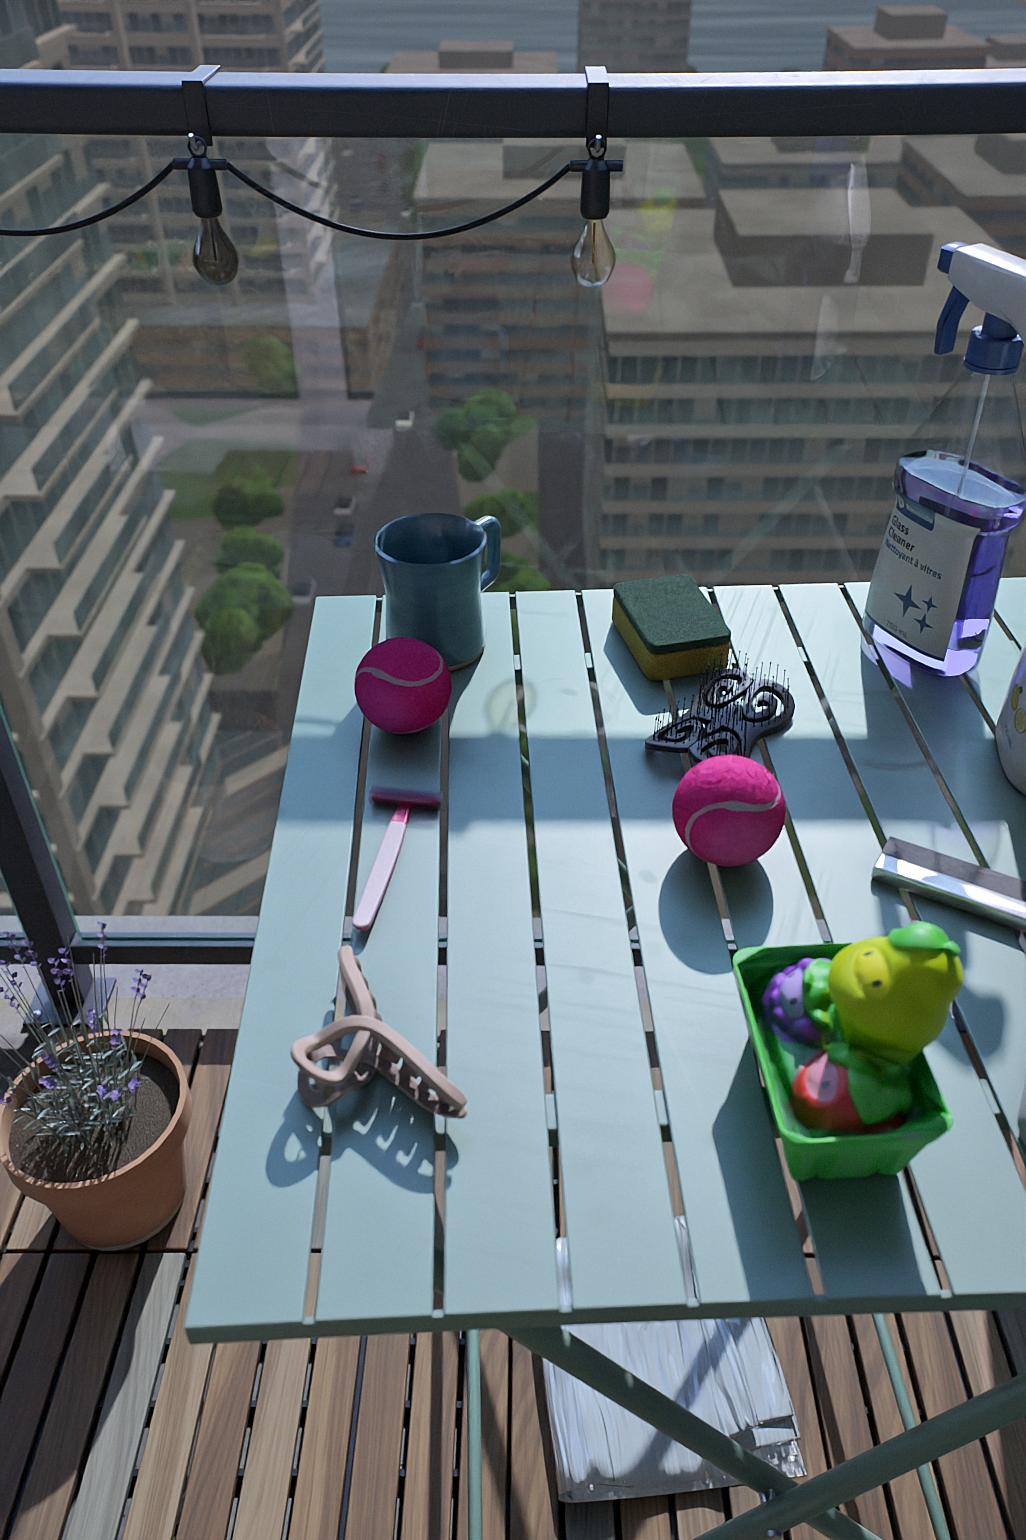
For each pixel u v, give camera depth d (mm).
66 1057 1223
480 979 643
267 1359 1184
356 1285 510
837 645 901
